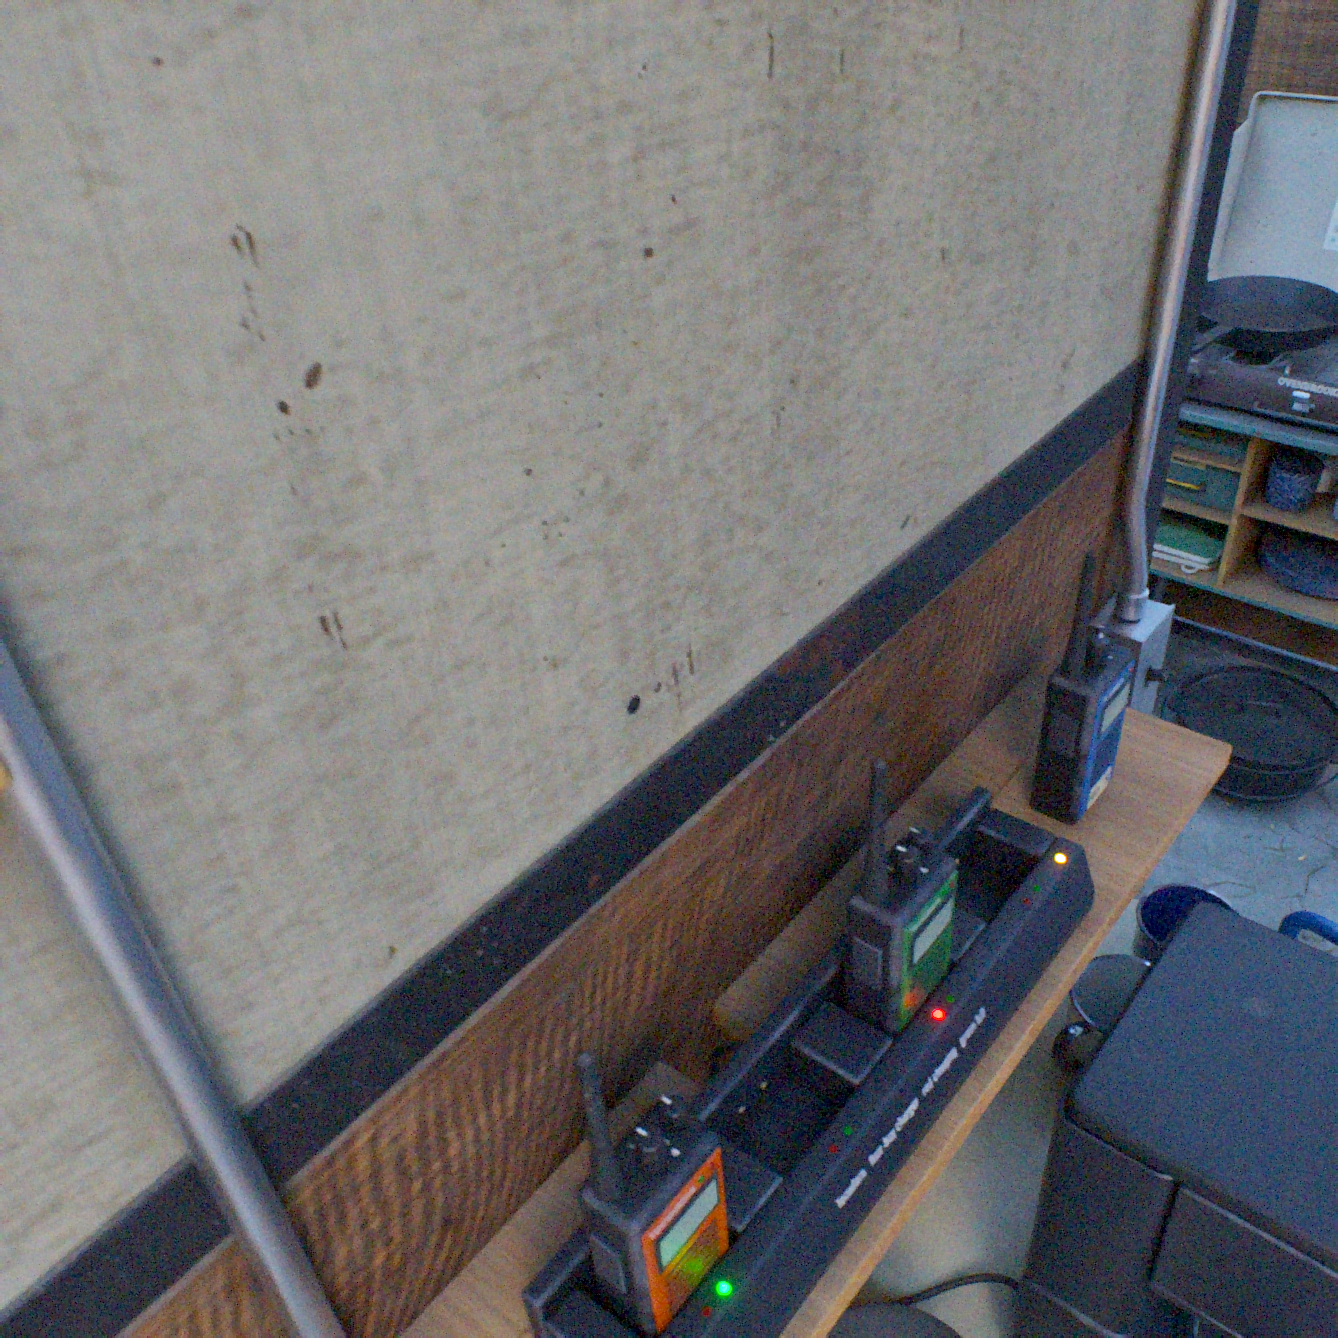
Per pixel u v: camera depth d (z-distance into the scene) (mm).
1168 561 2491
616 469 480
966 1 552
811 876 759
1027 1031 683
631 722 549
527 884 526
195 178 312
